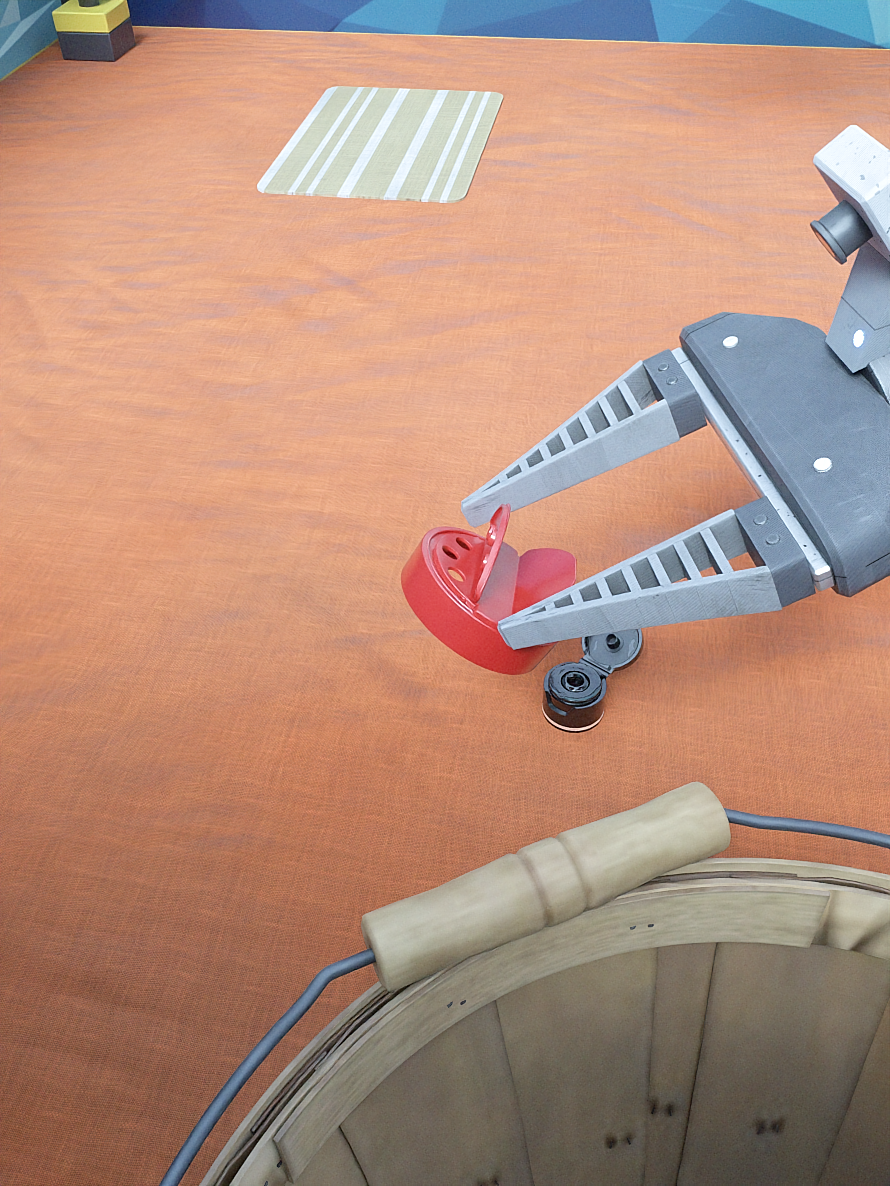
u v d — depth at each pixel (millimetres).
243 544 637
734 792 500
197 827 492
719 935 285
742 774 507
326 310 841
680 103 1156
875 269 353
